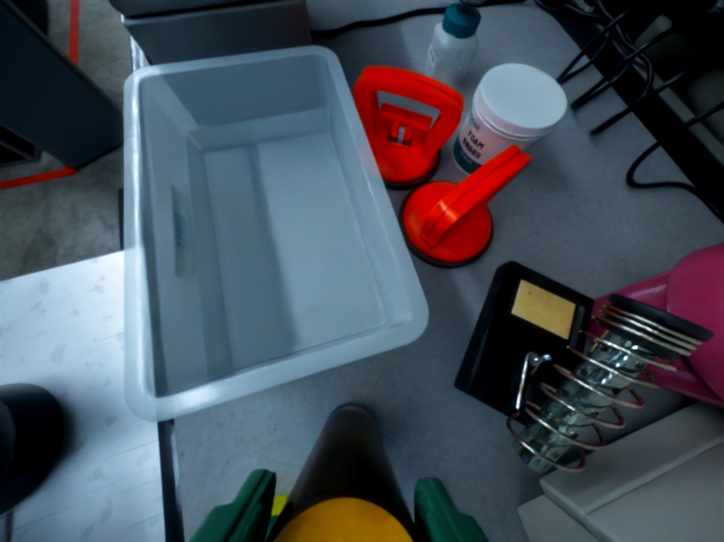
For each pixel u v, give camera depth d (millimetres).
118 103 1283
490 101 230
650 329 129
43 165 1147
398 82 214
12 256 1010
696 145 311
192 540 66
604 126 300
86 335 336
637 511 151
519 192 305
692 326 121
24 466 266
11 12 764
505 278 242
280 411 217
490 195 243
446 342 244
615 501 162
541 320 232
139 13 199
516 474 213
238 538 69
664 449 188
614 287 273
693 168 319
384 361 235
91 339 335
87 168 1155
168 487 197
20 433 266
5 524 273
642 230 298
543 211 298
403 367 235
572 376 152
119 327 342
